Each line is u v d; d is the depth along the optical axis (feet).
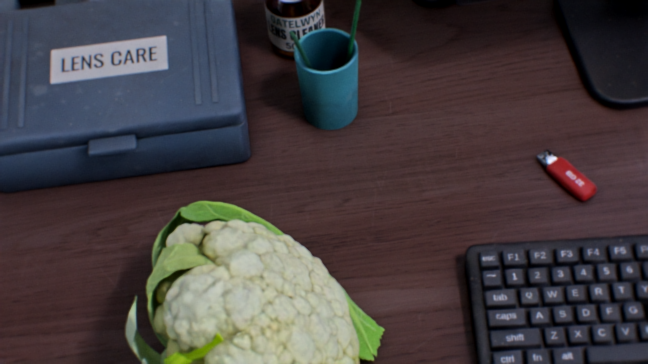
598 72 3.475
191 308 2.539
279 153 3.412
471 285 3.031
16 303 3.150
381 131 3.439
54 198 3.361
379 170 3.351
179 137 3.274
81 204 3.342
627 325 2.916
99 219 3.305
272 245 2.714
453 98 3.500
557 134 3.392
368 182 3.327
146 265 3.200
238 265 2.602
